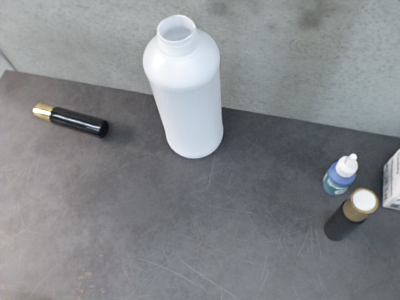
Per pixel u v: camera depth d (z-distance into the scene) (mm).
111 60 549
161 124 574
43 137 576
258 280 458
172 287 461
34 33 536
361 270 456
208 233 489
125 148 558
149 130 570
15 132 584
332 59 436
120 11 452
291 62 457
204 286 459
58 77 632
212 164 536
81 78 616
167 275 468
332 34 402
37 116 573
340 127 551
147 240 490
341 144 538
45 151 564
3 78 638
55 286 470
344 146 536
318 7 376
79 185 534
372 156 526
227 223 494
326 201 499
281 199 505
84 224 506
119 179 534
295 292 449
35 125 588
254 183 518
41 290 469
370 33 389
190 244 484
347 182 462
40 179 543
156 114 583
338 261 462
